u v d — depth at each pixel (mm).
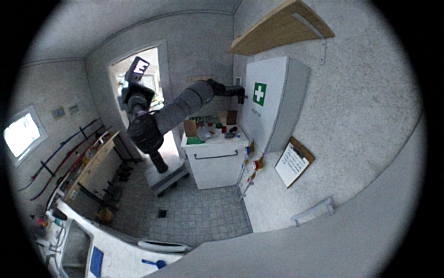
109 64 554
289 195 394
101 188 844
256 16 288
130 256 136
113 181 1190
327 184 189
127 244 181
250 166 930
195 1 292
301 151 326
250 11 297
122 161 1594
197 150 888
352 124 100
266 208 608
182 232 839
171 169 1353
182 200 1217
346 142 127
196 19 544
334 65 98
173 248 377
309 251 51
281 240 184
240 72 862
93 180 715
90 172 531
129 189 1198
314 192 243
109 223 592
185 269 101
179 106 326
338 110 143
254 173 725
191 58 895
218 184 1356
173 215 1014
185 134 940
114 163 1326
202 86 405
